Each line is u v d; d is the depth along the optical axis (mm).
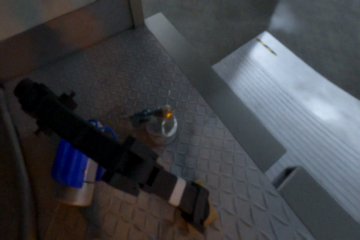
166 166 530
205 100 690
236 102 653
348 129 1113
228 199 432
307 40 1767
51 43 873
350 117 1169
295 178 443
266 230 394
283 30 1949
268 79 1510
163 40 953
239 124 587
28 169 555
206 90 720
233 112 627
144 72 834
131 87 788
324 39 1720
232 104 651
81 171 453
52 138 647
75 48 954
